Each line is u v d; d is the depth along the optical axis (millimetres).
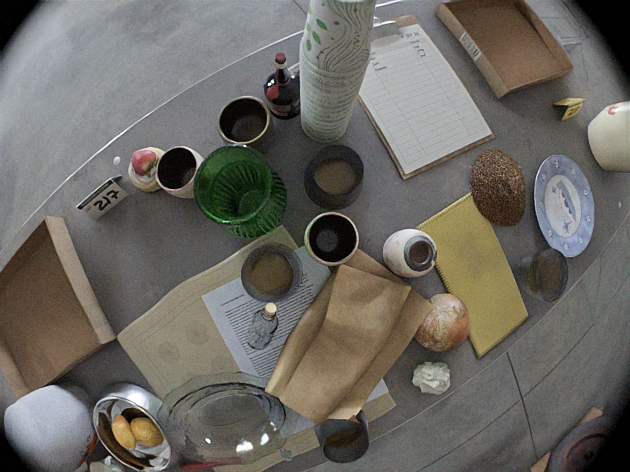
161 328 528
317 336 521
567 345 1272
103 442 466
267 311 446
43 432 335
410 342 532
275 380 461
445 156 541
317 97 385
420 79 544
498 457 1248
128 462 472
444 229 536
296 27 1310
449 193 542
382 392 528
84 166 537
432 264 453
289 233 537
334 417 484
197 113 542
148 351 526
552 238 525
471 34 552
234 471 519
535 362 1268
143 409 471
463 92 544
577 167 528
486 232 537
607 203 547
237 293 532
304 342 512
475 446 1250
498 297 533
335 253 519
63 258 477
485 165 530
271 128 486
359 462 1245
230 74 545
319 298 509
